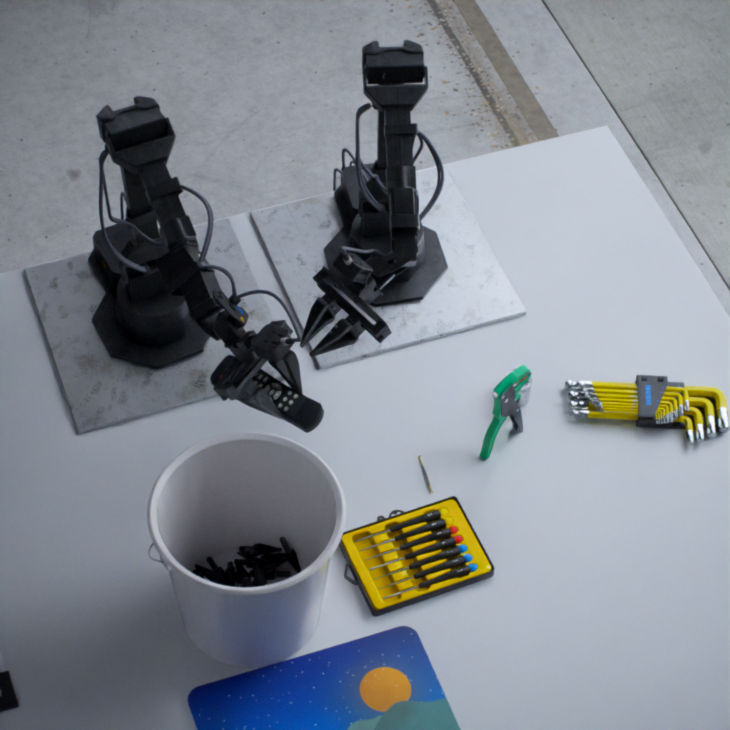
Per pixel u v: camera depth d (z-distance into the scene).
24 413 2.980
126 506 2.870
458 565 2.797
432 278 3.160
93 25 4.805
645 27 4.849
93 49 4.745
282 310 3.131
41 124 4.563
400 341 3.081
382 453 2.946
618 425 2.991
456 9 4.874
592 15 4.874
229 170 4.472
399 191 2.795
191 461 2.623
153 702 2.653
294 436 2.963
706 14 4.892
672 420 2.965
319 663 2.698
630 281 3.191
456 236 3.236
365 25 4.824
